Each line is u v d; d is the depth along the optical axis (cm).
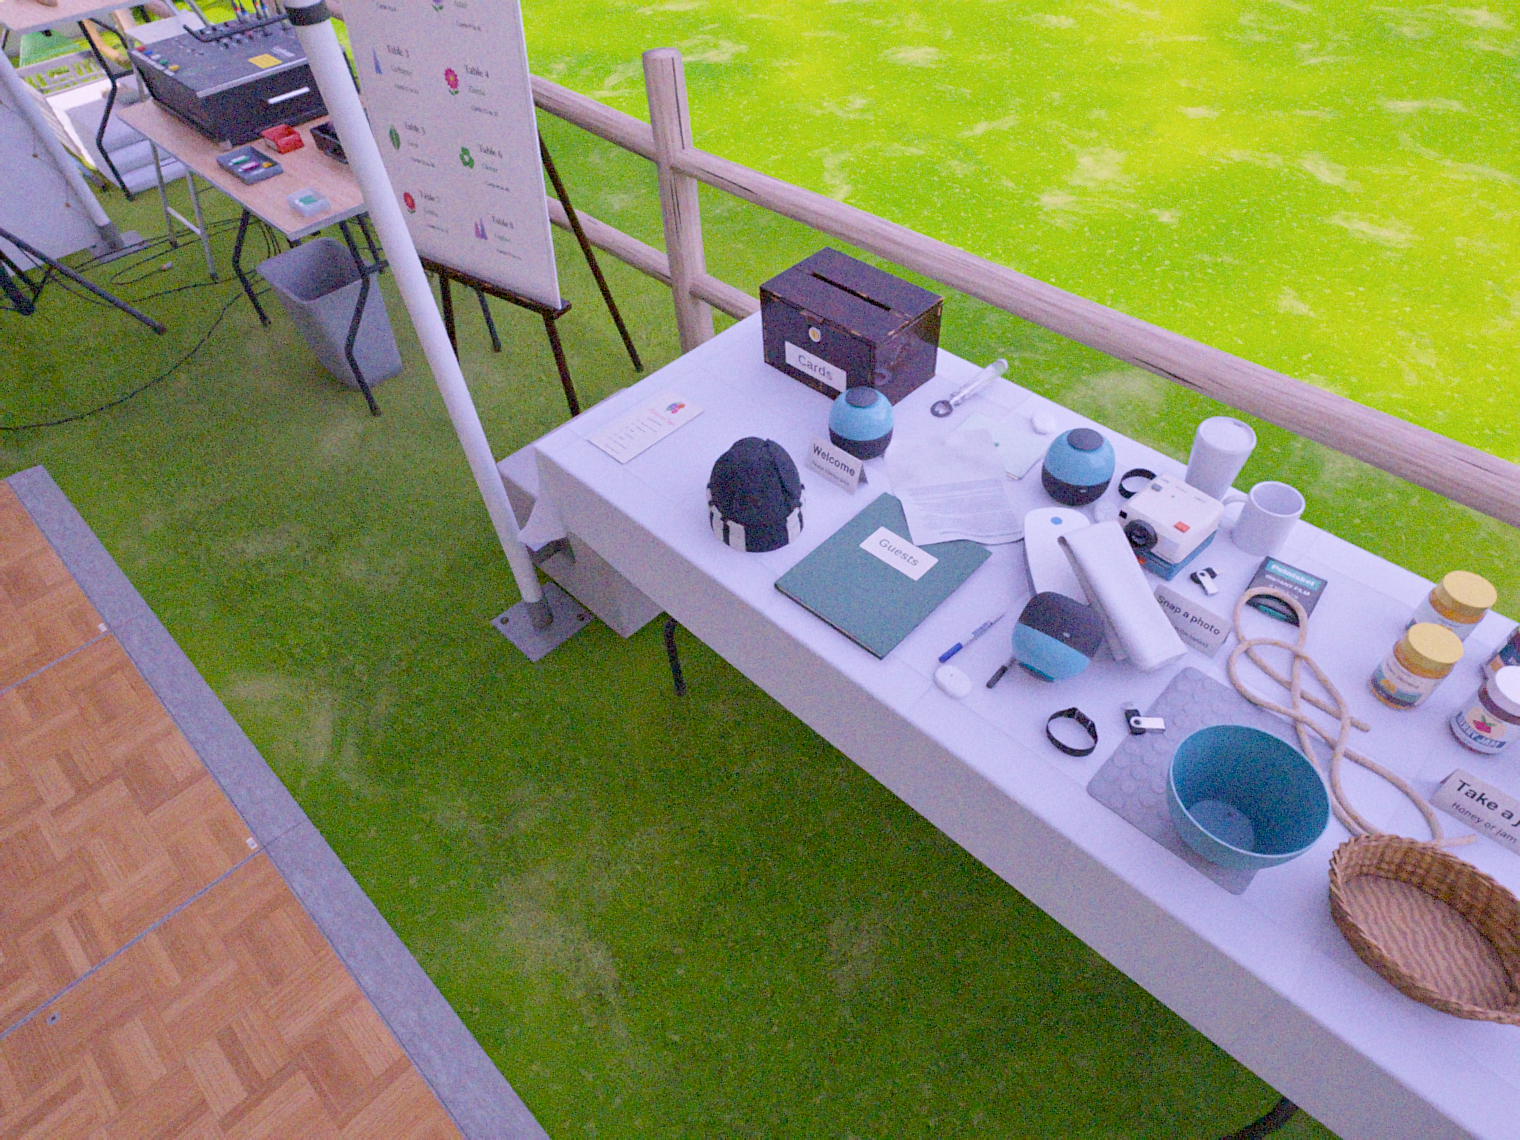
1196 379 181.0
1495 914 107.5
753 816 203.9
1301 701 132.1
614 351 324.0
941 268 211.3
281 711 227.4
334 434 299.0
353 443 295.6
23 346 340.0
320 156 266.6
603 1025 174.4
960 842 144.0
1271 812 117.2
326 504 276.9
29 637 244.9
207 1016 178.9
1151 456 167.8
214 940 188.8
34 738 223.5
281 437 299.0
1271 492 149.9
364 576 256.6
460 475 283.2
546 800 208.2
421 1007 178.9
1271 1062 116.9
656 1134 163.8
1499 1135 96.1
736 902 191.2
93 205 372.2
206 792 211.8
